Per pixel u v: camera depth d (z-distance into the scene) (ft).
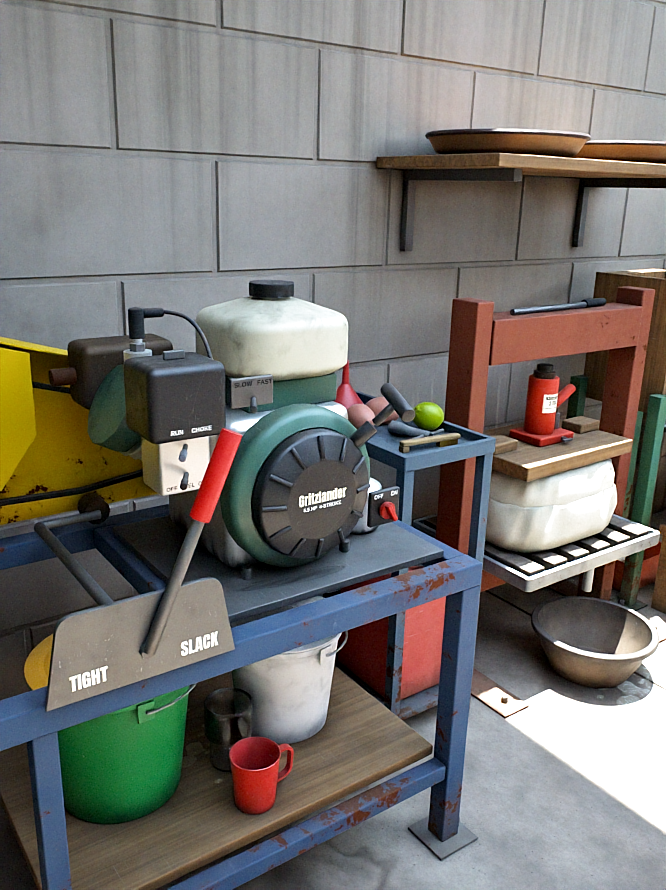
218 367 3.418
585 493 6.304
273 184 5.685
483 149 5.537
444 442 5.297
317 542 3.878
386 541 4.393
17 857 4.578
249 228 5.667
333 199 6.006
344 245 6.169
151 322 5.430
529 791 5.193
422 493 7.387
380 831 4.835
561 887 4.476
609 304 6.696
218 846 3.892
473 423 5.840
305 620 3.643
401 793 4.409
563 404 8.241
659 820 4.979
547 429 6.382
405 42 6.003
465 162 5.377
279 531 3.739
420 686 5.738
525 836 4.827
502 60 6.588
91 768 3.856
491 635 7.025
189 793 4.228
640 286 7.061
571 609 6.889
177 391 3.331
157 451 3.463
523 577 5.895
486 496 5.419
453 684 4.418
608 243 7.982
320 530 3.856
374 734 4.728
